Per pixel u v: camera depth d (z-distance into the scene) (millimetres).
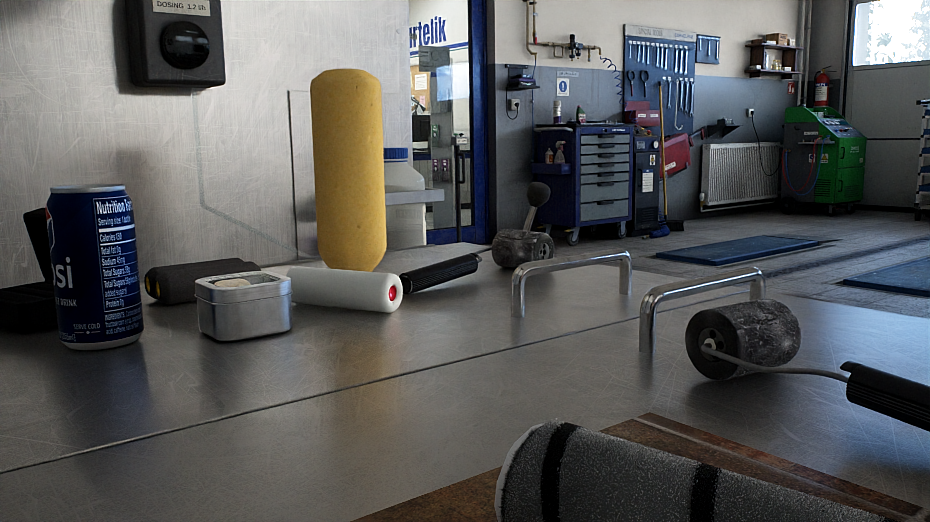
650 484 230
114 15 1086
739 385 460
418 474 346
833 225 7238
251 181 1240
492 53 6089
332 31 1296
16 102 1025
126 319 567
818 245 6065
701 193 7823
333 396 453
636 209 6600
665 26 7303
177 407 439
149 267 1157
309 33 1271
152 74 1056
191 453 374
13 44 1015
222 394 460
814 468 345
